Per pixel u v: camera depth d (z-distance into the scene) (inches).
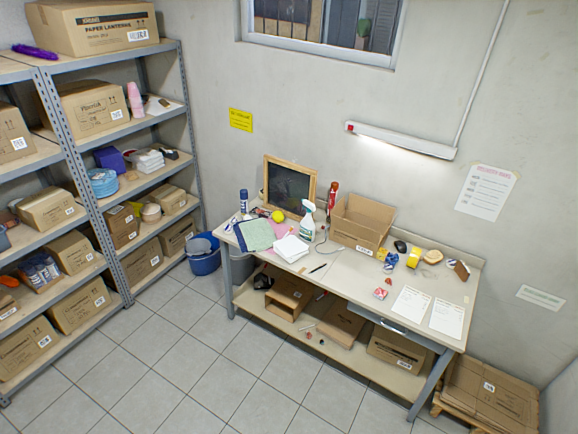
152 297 109.62
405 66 64.62
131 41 78.81
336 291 70.46
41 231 76.21
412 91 66.25
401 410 86.17
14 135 67.17
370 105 71.89
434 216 77.44
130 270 104.32
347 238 79.85
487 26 55.39
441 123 66.54
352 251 80.08
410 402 87.87
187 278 116.76
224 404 84.95
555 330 76.58
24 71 61.88
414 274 75.26
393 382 83.04
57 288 85.00
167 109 94.66
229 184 108.03
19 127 67.39
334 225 79.60
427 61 62.32
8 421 79.32
